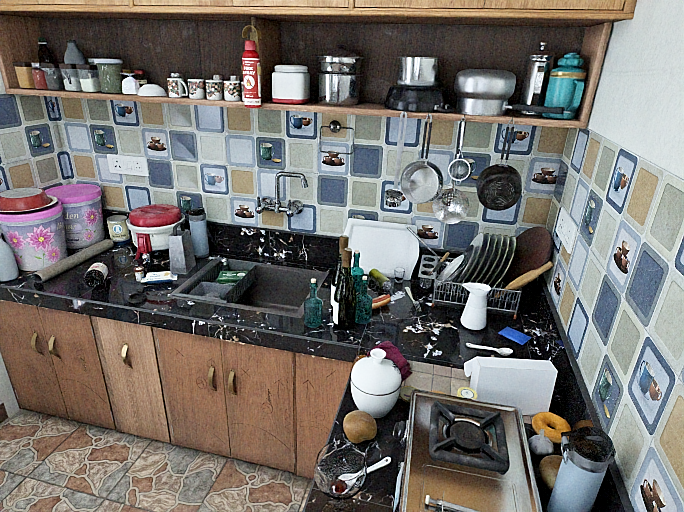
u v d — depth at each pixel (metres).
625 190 1.142
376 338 1.670
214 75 1.910
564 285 1.554
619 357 1.053
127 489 1.928
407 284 2.076
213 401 1.950
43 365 2.135
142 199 2.395
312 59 1.904
